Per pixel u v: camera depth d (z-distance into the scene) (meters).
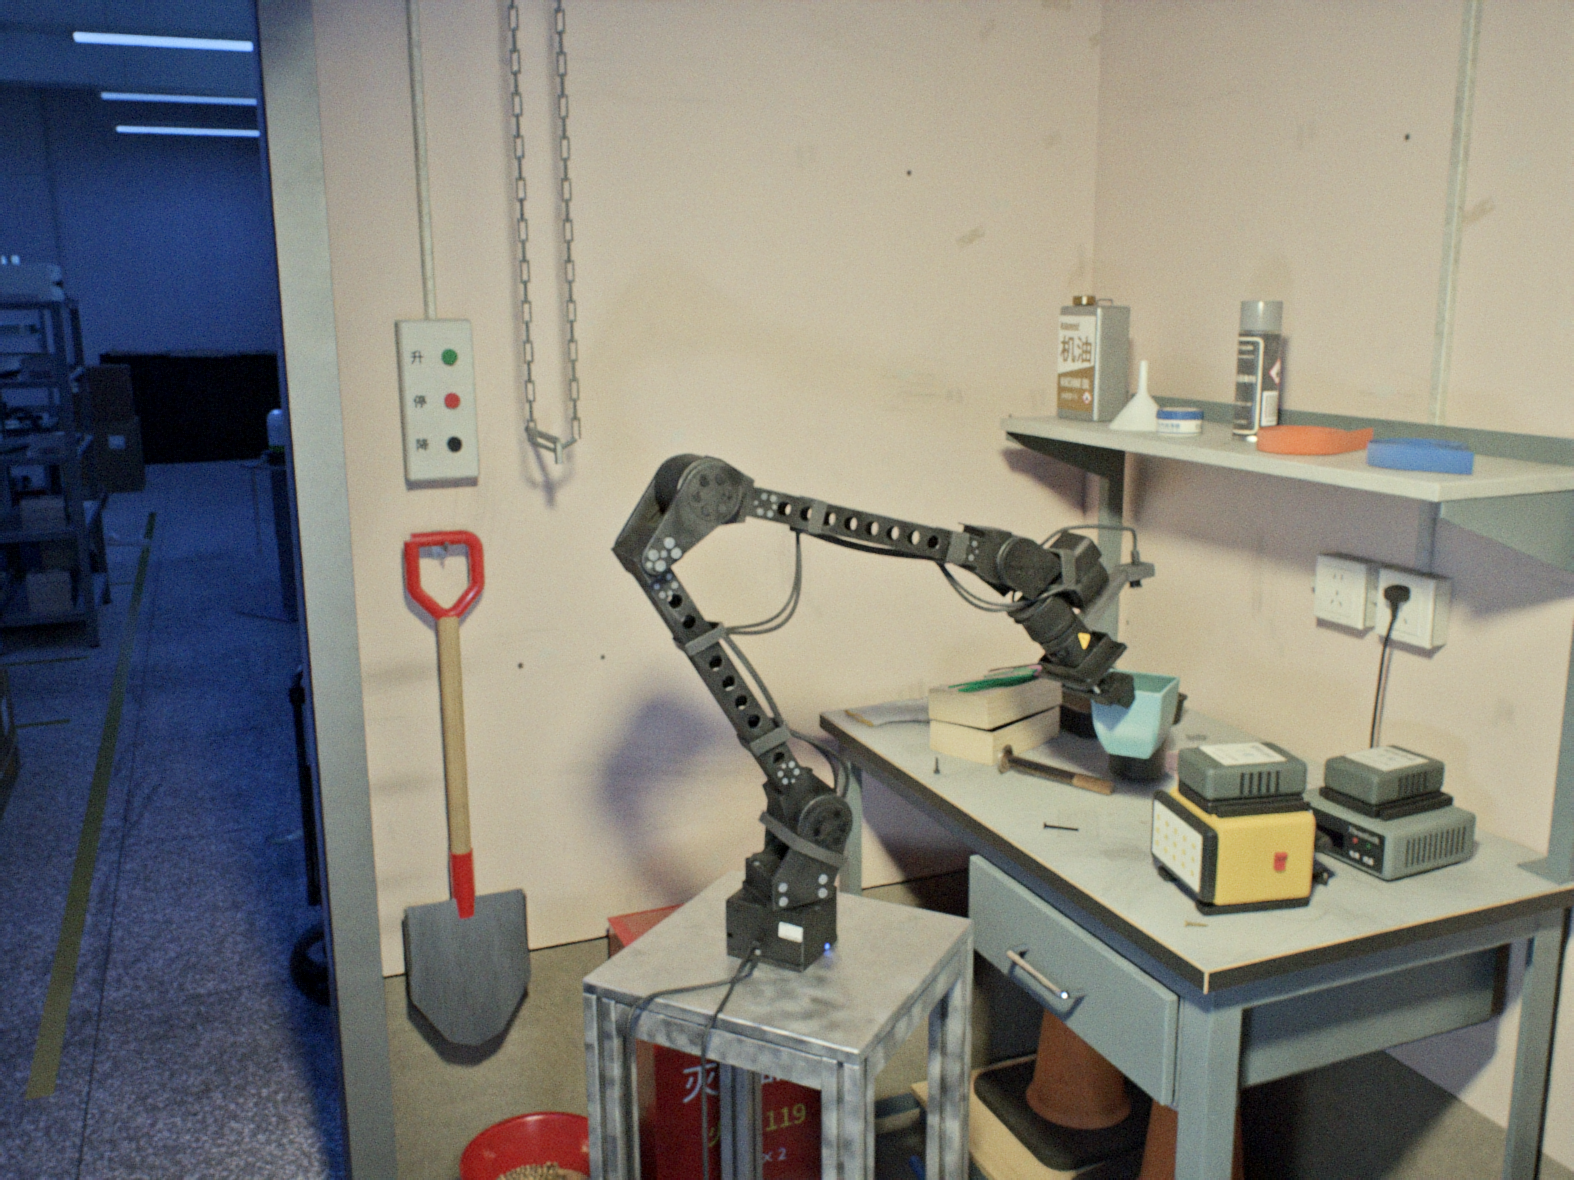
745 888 1.546
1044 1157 2.135
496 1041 2.209
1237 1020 1.409
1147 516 2.278
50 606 6.077
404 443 1.951
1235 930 1.434
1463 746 1.731
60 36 10.334
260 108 1.861
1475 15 1.611
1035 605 1.604
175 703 5.247
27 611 6.075
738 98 2.070
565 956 2.227
